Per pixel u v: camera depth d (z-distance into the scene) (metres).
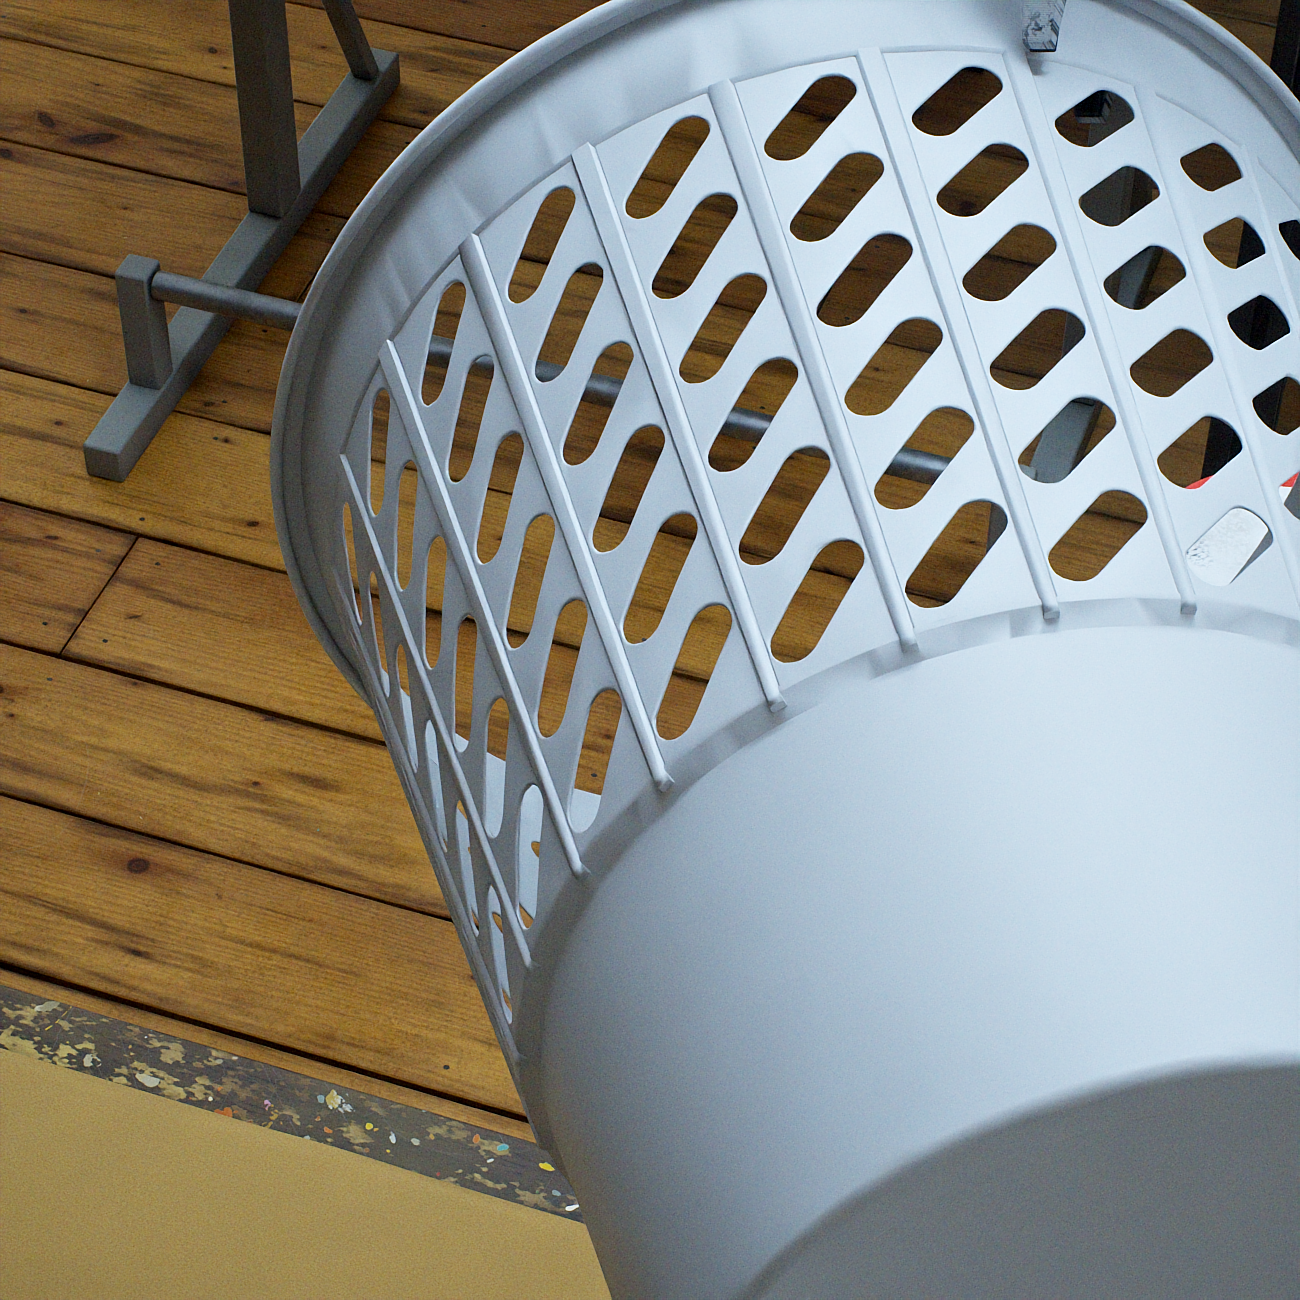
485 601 0.707
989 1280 0.603
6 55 3.215
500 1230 1.191
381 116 3.151
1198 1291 0.617
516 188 0.744
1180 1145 0.585
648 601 2.687
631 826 0.650
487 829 0.698
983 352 0.675
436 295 0.753
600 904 0.655
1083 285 0.692
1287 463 0.683
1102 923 0.588
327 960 2.418
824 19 0.741
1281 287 0.737
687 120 3.151
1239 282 0.722
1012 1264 0.601
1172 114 0.755
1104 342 0.681
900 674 0.631
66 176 3.080
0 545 2.725
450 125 0.763
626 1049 0.638
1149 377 2.892
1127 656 0.629
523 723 0.684
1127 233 0.711
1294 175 0.796
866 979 0.596
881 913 0.602
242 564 2.712
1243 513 1.240
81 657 2.634
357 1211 1.195
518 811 0.683
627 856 0.651
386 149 3.113
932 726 0.621
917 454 2.587
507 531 0.706
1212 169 3.107
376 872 2.478
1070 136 3.141
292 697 2.605
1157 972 0.581
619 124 0.736
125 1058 1.244
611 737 2.579
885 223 0.700
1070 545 2.739
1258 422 0.687
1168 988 0.578
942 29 0.740
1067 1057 0.572
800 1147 0.589
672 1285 0.614
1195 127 0.758
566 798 0.666
